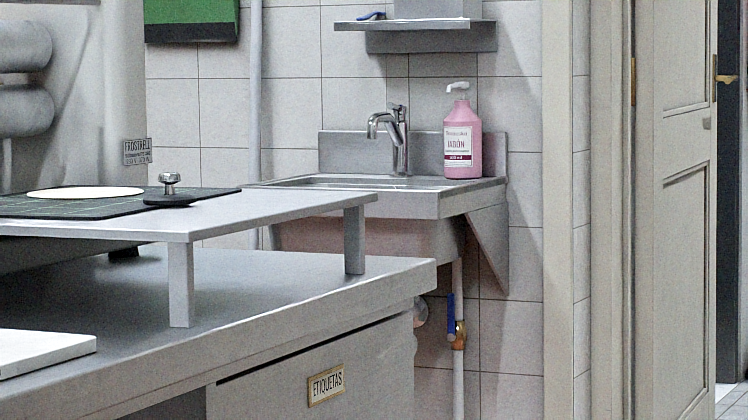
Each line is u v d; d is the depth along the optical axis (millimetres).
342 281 1649
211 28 3492
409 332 1804
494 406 3326
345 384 1660
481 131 3230
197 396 1414
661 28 3447
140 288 1624
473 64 3274
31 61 1822
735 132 5219
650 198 3410
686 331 3867
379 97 3369
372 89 3374
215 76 3530
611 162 3286
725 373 5308
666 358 3641
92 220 1461
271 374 1517
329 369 1623
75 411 1202
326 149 3417
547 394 3260
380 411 1740
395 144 3279
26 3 1696
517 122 3246
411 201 2960
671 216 3660
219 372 1430
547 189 3218
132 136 1856
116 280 1682
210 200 1634
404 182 3252
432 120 3324
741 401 5050
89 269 1770
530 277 3266
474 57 3271
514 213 3267
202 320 1427
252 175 3453
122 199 1624
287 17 3442
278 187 3075
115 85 1835
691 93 3862
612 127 3284
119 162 1844
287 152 3473
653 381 3448
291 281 1655
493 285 3302
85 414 1214
